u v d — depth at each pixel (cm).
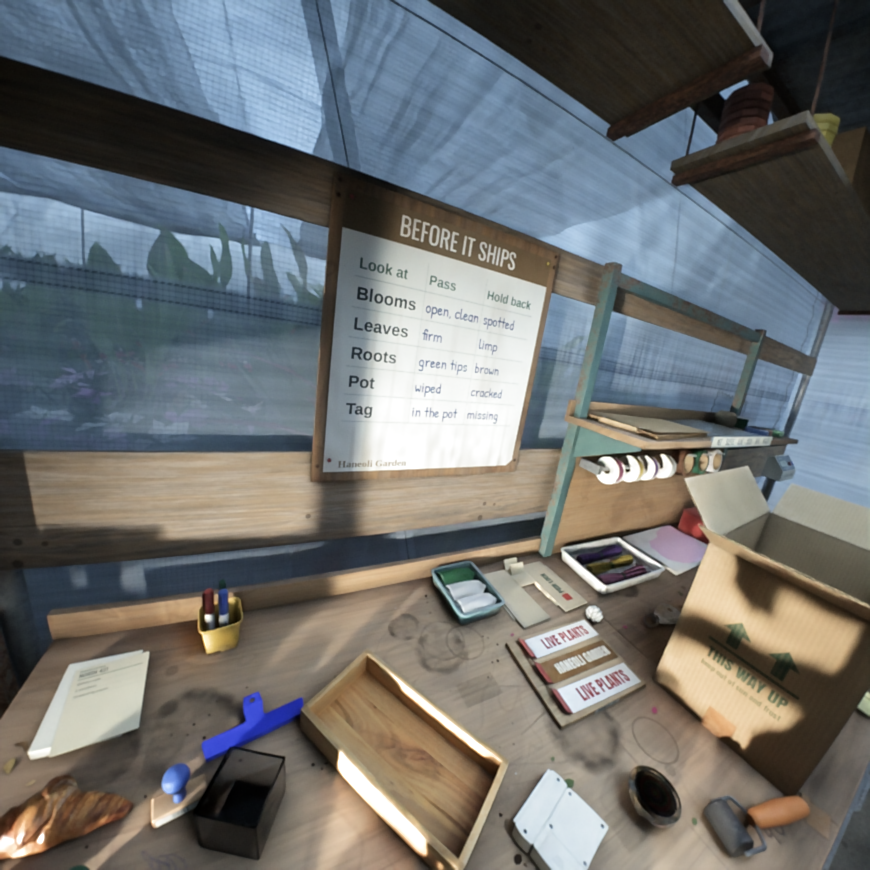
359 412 74.4
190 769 42.1
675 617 84.9
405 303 72.7
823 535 71.4
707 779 49.5
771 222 103.5
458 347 81.4
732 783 49.0
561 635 75.9
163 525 63.2
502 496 103.1
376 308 70.2
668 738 55.9
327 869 35.2
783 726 48.7
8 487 50.7
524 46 58.7
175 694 51.2
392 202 66.2
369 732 50.5
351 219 63.6
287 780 43.3
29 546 53.8
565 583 95.9
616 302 103.8
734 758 53.0
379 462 79.8
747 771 50.9
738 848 38.7
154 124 48.1
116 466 57.3
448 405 84.4
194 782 39.5
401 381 77.0
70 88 42.7
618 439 84.2
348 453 75.7
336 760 45.0
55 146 43.7
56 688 47.5
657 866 38.5
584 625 79.9
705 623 60.2
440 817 41.2
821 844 40.8
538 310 89.4
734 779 49.6
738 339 146.6
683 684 62.7
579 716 57.6
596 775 49.2
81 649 54.5
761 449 195.6
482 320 82.4
